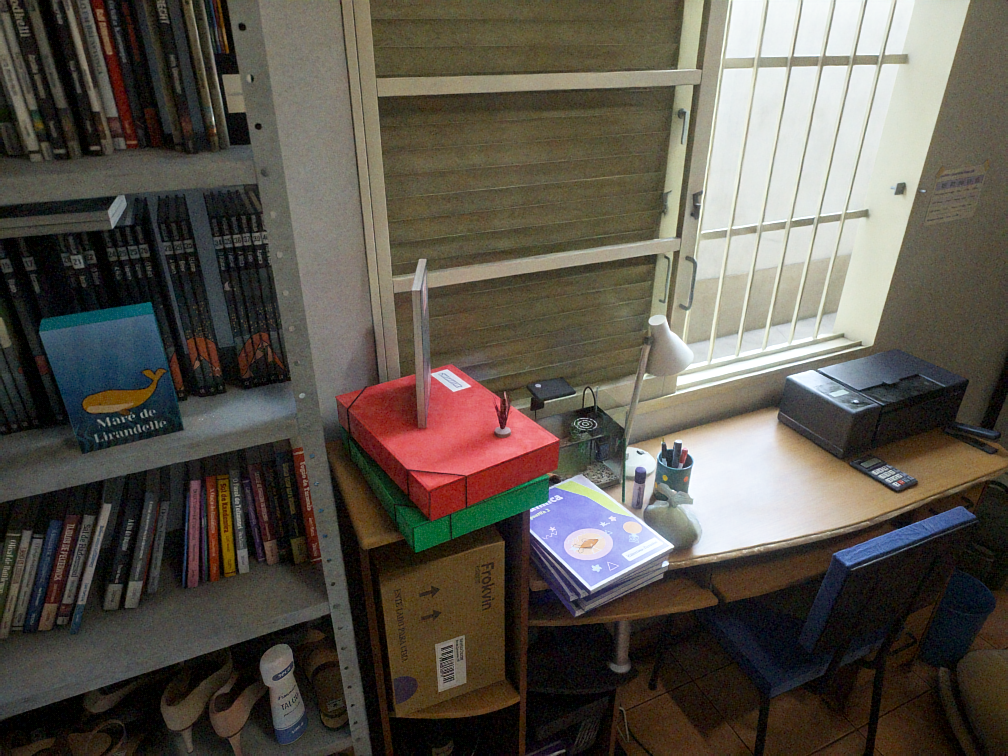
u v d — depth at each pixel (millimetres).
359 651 1546
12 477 796
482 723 1775
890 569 1300
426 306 1155
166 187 731
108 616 1048
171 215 893
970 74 1657
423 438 1103
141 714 1220
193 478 1027
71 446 855
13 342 847
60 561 983
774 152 1646
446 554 1233
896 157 1783
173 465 1225
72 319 794
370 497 1153
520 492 1094
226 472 1047
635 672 1474
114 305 904
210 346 944
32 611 1001
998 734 1698
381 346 1294
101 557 1166
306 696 1309
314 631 1430
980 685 1811
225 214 897
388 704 1394
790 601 1677
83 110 754
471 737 1623
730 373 1806
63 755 1098
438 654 1331
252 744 1221
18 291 819
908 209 1780
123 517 1001
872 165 4222
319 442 942
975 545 2291
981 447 1652
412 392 1247
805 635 1381
